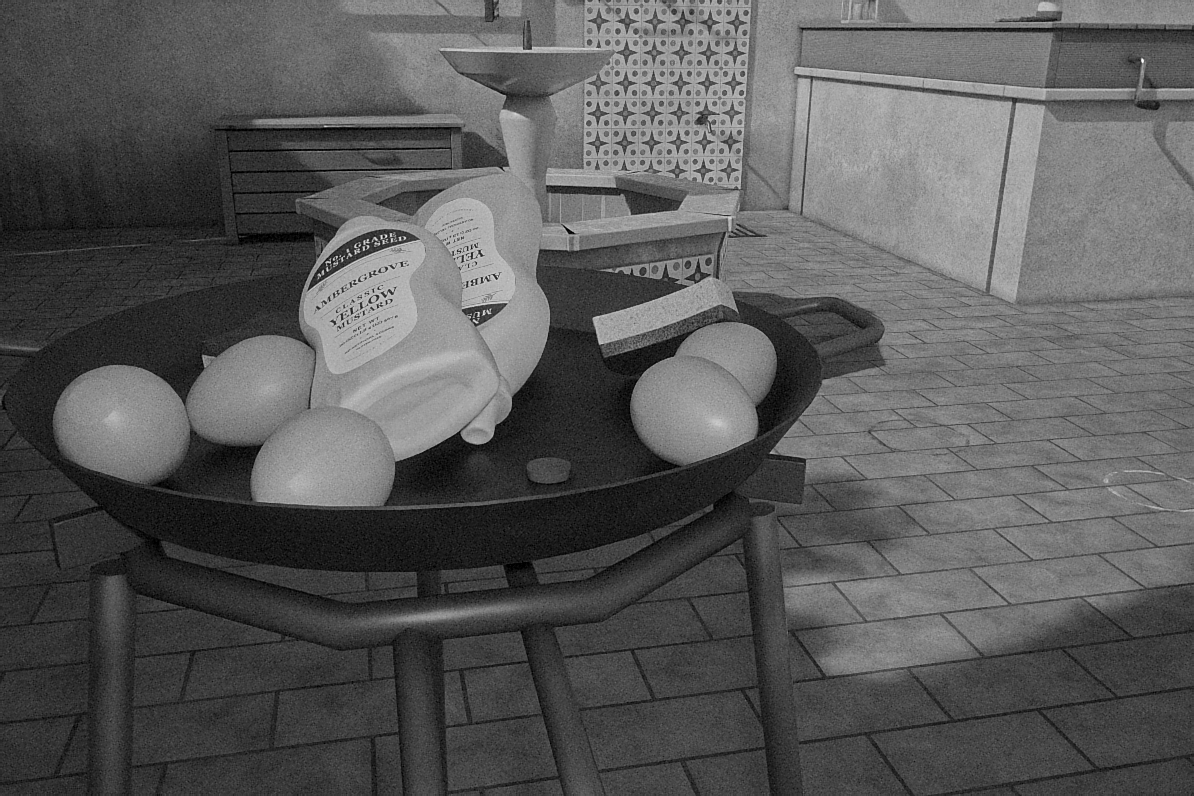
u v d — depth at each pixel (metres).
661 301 0.642
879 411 2.796
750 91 5.667
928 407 2.830
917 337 3.480
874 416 2.759
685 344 0.615
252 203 4.784
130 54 4.952
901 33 4.602
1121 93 3.696
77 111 4.983
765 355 0.612
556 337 0.797
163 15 4.928
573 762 0.404
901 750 1.476
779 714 0.628
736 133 5.714
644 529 0.486
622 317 0.646
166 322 0.717
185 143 5.134
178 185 5.191
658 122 5.599
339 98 5.221
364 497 0.458
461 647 1.709
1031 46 3.731
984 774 1.430
